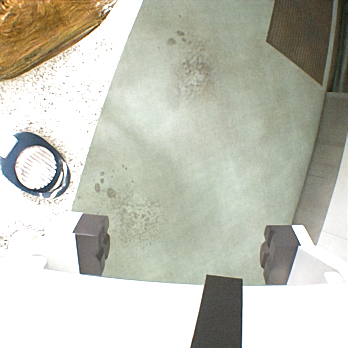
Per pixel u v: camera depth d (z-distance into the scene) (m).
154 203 1.535
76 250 0.114
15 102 0.489
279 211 2.009
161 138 1.494
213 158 1.663
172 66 1.456
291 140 1.955
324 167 1.987
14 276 0.074
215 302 0.069
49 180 0.513
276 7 1.722
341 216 1.809
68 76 0.527
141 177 1.477
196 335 0.056
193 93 1.538
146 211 1.520
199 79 1.541
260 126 1.796
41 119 0.518
